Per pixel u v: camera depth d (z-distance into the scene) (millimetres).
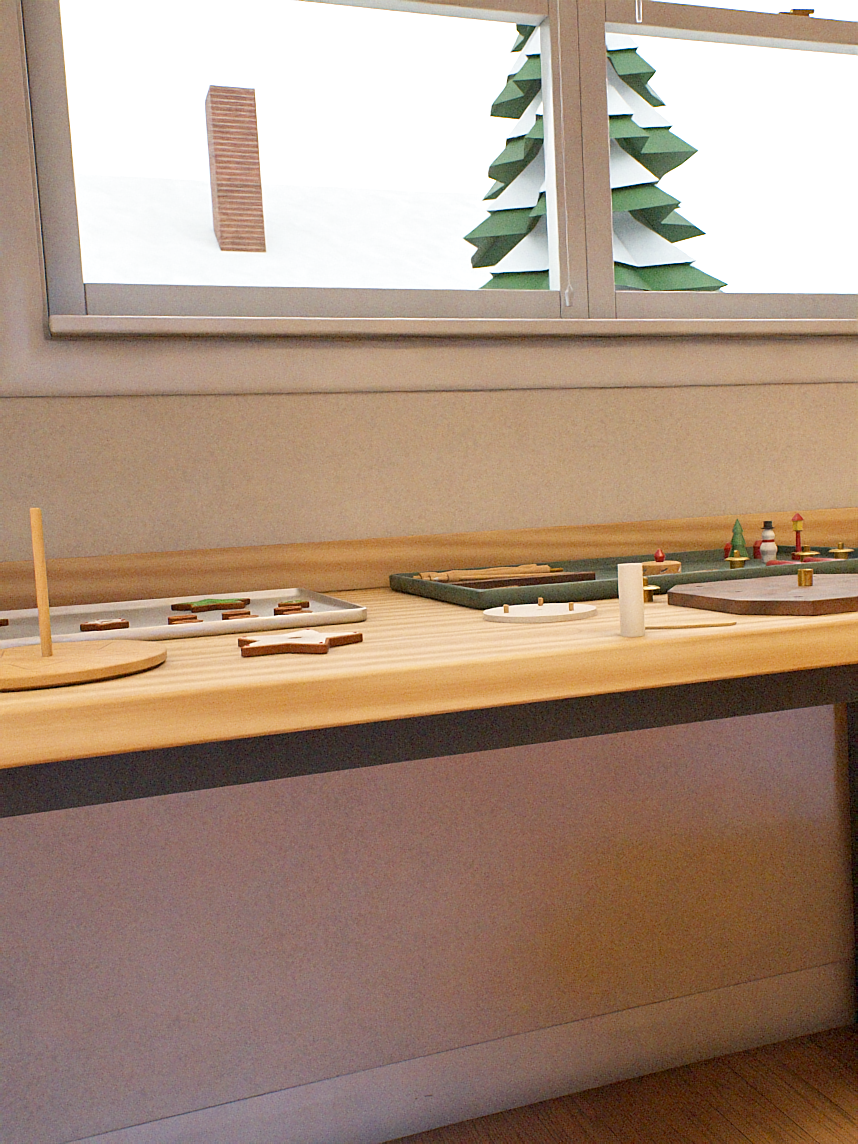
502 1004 1573
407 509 1488
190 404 1384
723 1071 1650
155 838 1397
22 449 1320
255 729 717
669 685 823
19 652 850
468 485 1516
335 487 1452
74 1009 1374
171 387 1368
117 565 1337
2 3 1285
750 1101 1569
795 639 857
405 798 1508
